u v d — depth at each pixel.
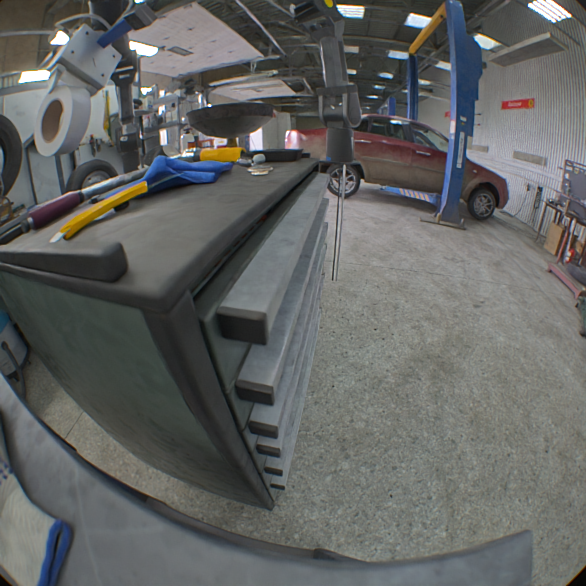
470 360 1.083
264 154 0.541
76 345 0.166
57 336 0.177
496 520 0.379
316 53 6.135
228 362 0.172
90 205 0.313
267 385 0.187
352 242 2.360
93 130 1.505
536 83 2.128
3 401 0.096
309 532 0.523
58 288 0.124
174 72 4.206
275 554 0.074
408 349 1.201
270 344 0.226
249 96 8.874
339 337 1.303
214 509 0.580
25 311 0.188
